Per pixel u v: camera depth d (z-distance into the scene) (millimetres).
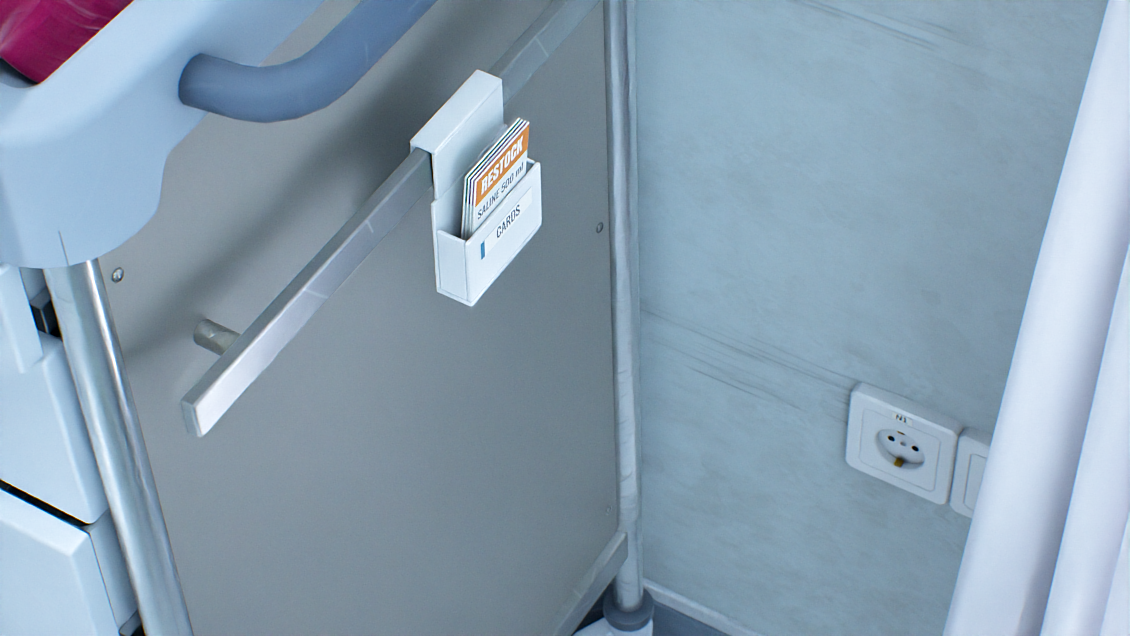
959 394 1636
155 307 1137
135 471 1152
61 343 1116
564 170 1500
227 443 1249
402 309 1371
